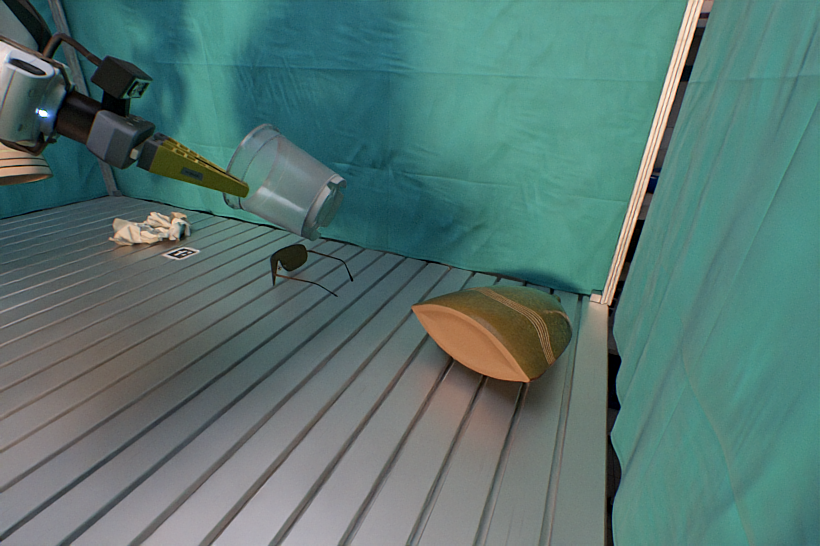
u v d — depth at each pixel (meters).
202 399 0.520
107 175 1.278
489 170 0.802
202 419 0.490
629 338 0.607
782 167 0.223
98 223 1.079
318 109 0.904
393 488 0.418
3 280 0.779
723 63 0.435
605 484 0.433
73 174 1.213
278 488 0.413
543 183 0.771
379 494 0.411
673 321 0.376
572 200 0.757
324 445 0.463
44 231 1.013
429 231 0.913
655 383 0.395
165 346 0.615
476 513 0.397
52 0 1.062
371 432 0.483
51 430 0.466
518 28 0.686
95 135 0.399
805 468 0.160
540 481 0.432
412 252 0.948
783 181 0.219
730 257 0.265
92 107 0.414
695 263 0.350
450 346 0.577
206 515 0.385
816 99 0.204
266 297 0.761
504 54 0.708
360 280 0.839
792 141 0.219
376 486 0.428
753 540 0.182
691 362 0.289
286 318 0.699
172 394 0.526
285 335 0.654
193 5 0.929
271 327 0.672
